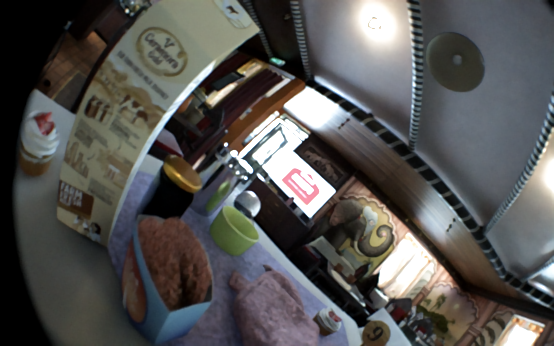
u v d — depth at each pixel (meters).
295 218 3.086
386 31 0.831
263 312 0.192
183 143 2.052
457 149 1.192
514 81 0.363
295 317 0.240
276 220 3.107
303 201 3.504
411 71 0.999
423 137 1.476
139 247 0.064
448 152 1.317
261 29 1.634
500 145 0.748
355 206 3.456
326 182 3.544
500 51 0.316
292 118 4.007
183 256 0.095
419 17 0.526
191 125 0.921
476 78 0.465
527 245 0.813
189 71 0.074
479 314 1.804
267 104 1.969
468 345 1.469
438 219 2.297
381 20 0.760
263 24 1.565
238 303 0.188
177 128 1.952
